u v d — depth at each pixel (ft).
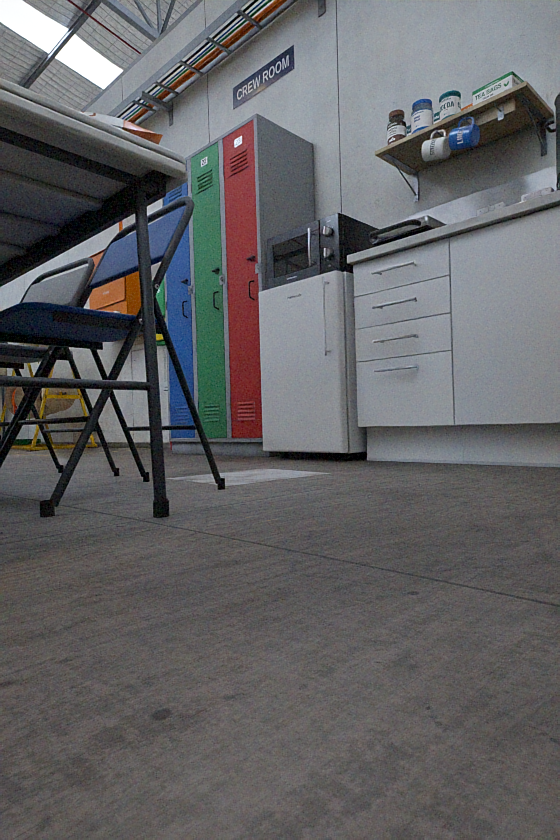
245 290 9.509
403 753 0.954
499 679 1.210
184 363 10.822
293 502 3.911
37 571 2.239
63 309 3.903
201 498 4.273
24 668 1.339
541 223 5.925
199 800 0.853
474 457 6.692
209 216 10.193
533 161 7.532
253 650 1.390
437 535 2.682
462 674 1.235
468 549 2.385
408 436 7.337
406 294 7.094
